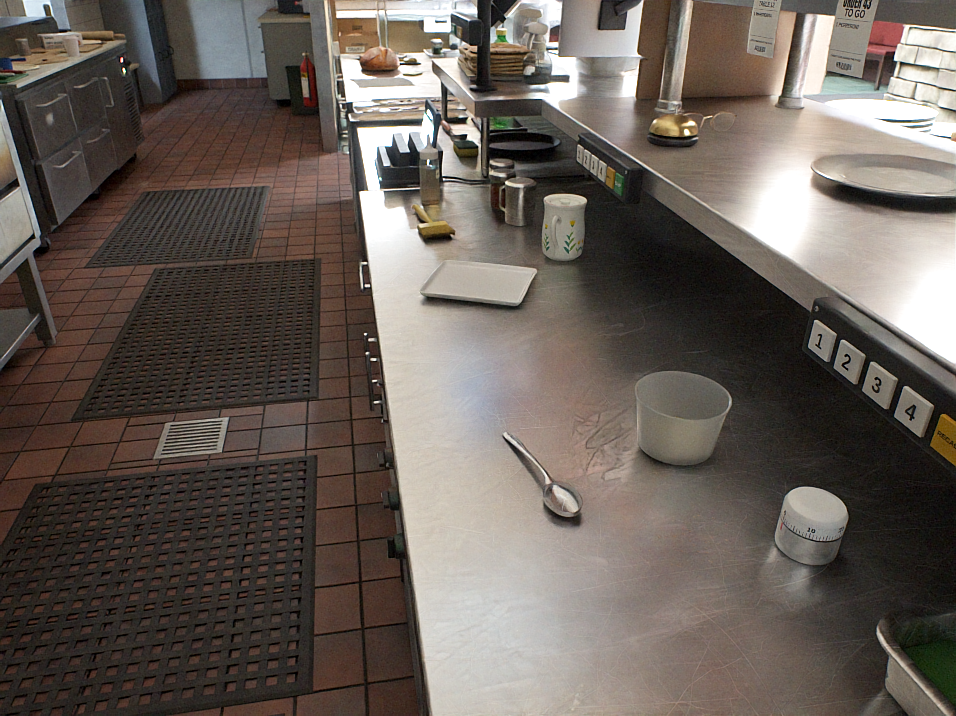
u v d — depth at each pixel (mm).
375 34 6985
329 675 1696
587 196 1926
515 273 1433
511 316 1279
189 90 9226
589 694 621
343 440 2522
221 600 1898
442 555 766
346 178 5535
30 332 2956
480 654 657
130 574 1966
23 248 2846
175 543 2071
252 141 6653
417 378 1089
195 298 3576
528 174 2123
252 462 2403
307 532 2110
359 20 7007
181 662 1721
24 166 3813
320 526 2140
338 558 2026
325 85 6035
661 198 1250
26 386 2838
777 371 1109
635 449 932
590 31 2114
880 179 1194
